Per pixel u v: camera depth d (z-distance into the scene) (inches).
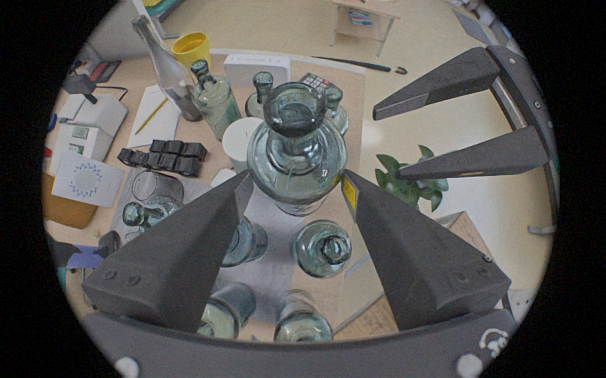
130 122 17.51
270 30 65.40
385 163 29.51
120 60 20.61
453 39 73.41
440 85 5.08
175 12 72.71
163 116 17.45
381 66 58.62
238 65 16.25
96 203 13.22
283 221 14.94
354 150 17.11
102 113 14.40
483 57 4.57
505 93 4.55
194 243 2.57
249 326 12.62
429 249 2.32
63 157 9.71
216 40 63.34
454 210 46.33
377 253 3.34
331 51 62.16
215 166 16.23
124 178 15.60
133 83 19.33
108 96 14.66
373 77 58.99
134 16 14.79
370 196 4.05
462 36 76.16
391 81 58.96
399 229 2.83
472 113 57.56
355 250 42.85
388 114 6.08
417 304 1.98
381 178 35.88
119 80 19.62
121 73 20.05
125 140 16.83
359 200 4.48
